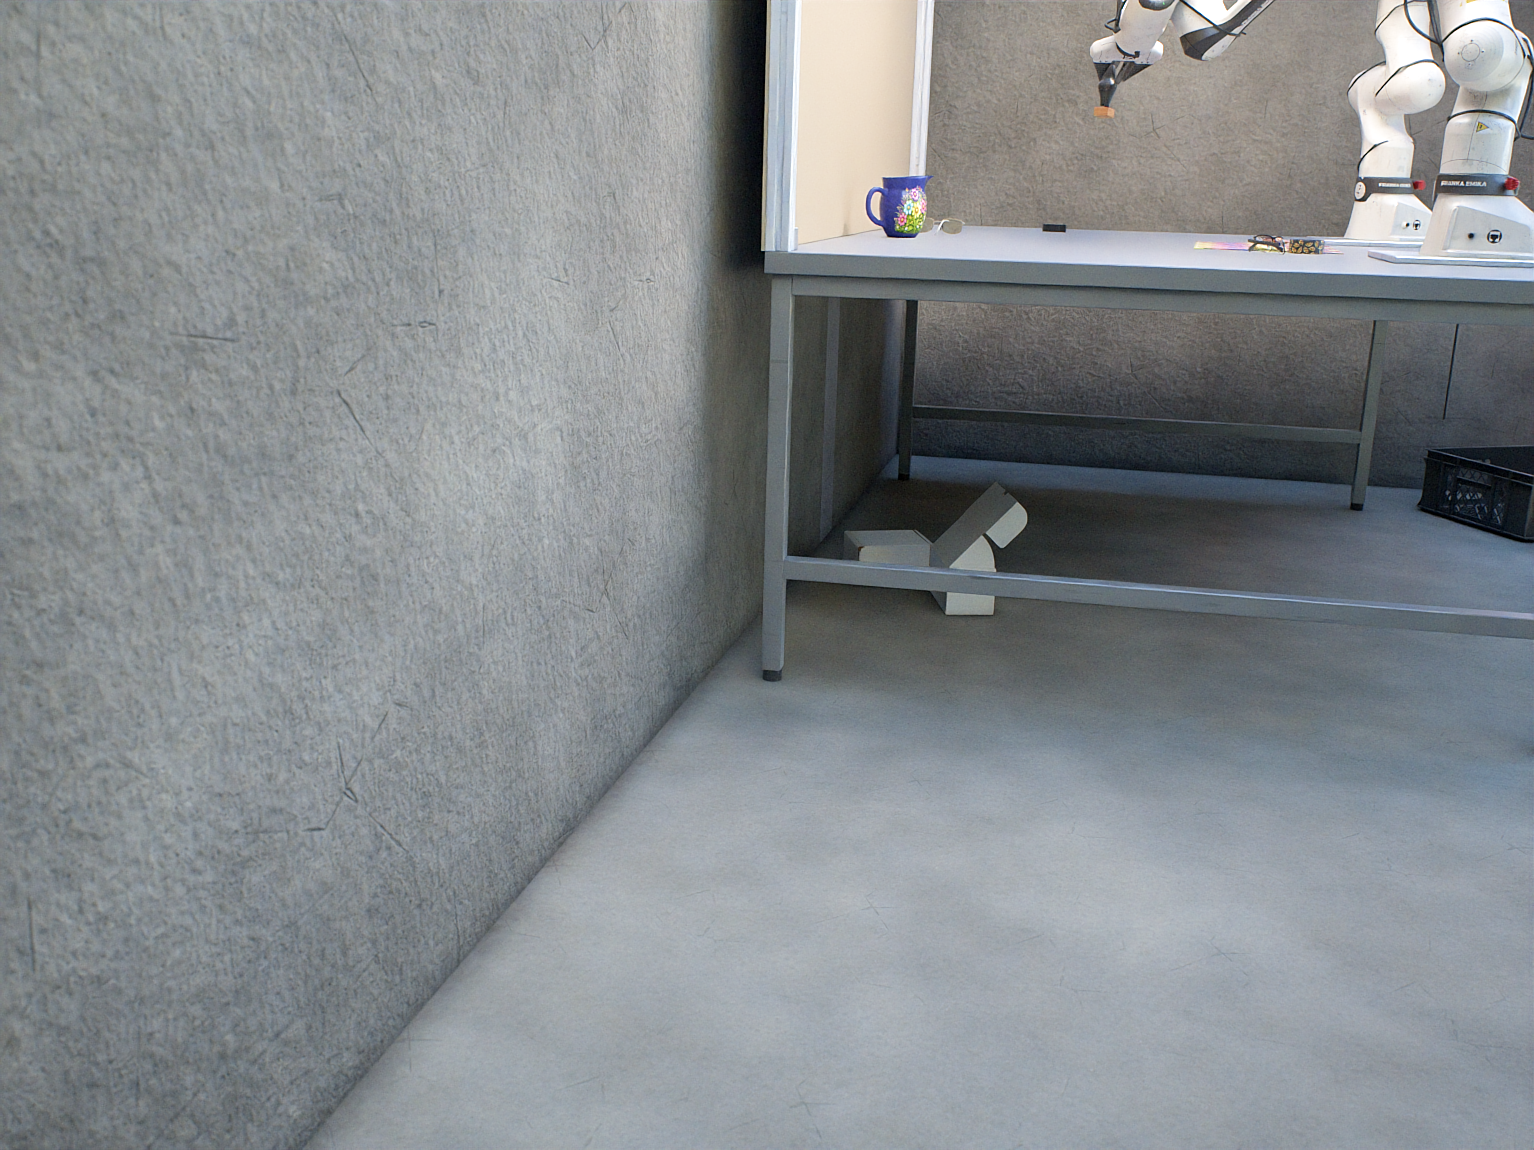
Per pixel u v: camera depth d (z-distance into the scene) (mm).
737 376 2599
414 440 1397
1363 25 4106
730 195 2450
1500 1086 1440
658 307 2113
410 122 1337
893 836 1953
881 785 2117
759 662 2640
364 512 1313
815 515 3435
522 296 1624
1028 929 1719
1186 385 4448
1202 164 4286
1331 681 2624
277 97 1125
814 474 3381
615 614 2038
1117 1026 1525
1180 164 4300
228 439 1099
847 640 2781
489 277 1534
